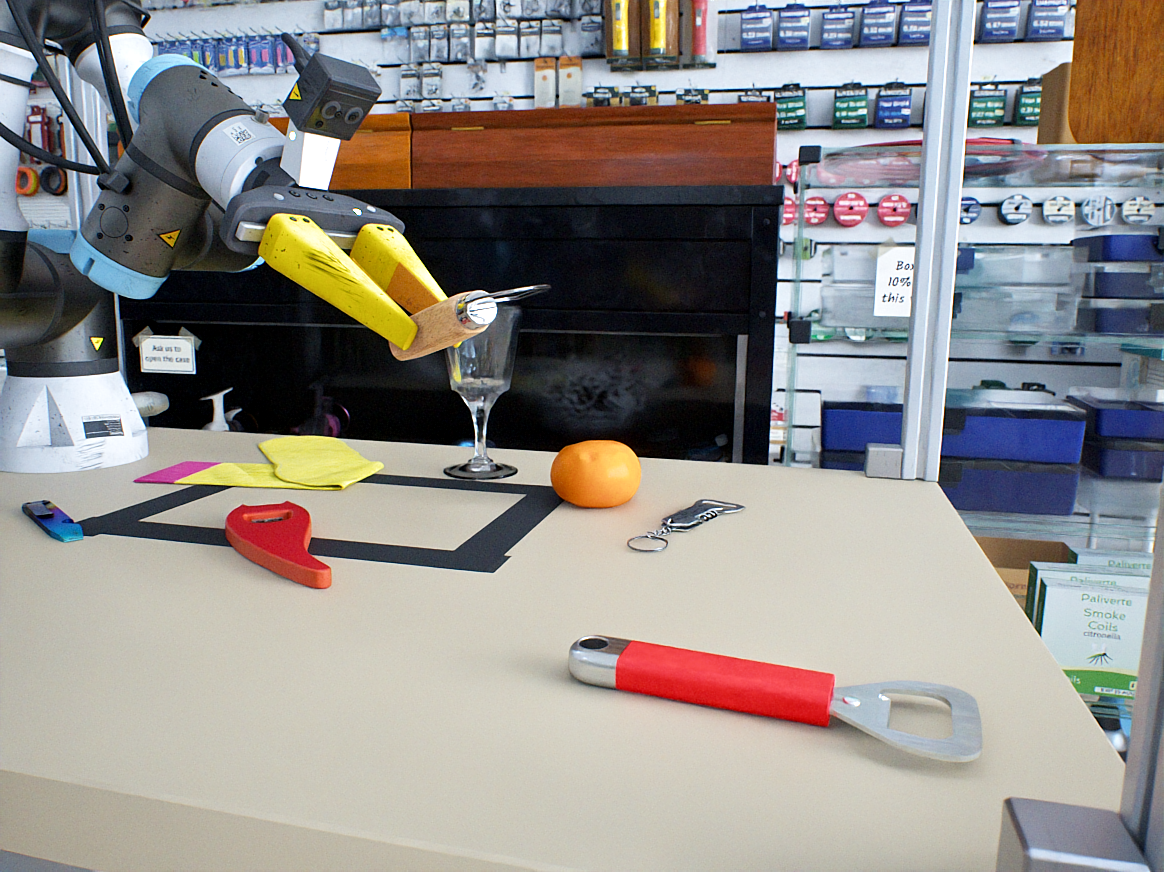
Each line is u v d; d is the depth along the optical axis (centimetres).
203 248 65.6
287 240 49.7
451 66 272.8
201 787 28.9
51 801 29.6
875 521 62.7
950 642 41.5
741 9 251.8
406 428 151.5
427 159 106.1
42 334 71.9
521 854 25.8
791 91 242.7
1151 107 101.3
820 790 29.2
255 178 54.6
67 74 90.1
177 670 37.5
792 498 69.1
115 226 59.2
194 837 28.3
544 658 39.2
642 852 25.9
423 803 28.2
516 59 269.4
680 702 35.3
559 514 63.5
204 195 61.0
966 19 69.2
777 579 50.1
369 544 55.6
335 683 36.5
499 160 104.1
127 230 59.3
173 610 44.2
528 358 143.4
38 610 43.9
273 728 32.8
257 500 66.2
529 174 103.6
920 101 245.3
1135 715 23.1
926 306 73.3
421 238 108.4
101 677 36.7
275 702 34.8
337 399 153.5
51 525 57.3
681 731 33.0
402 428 151.7
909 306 96.3
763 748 31.9
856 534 59.4
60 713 33.6
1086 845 22.2
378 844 26.6
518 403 145.0
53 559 51.8
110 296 78.3
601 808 28.1
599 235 102.7
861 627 43.2
